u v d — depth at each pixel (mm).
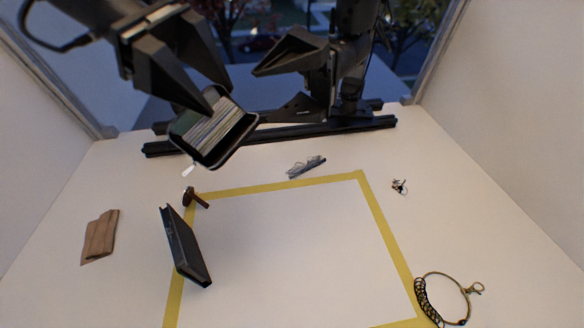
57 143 661
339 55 293
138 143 790
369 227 563
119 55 227
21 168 558
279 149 761
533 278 479
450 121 788
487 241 536
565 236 510
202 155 291
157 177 683
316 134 789
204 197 631
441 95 813
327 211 596
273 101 2358
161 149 719
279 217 585
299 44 284
